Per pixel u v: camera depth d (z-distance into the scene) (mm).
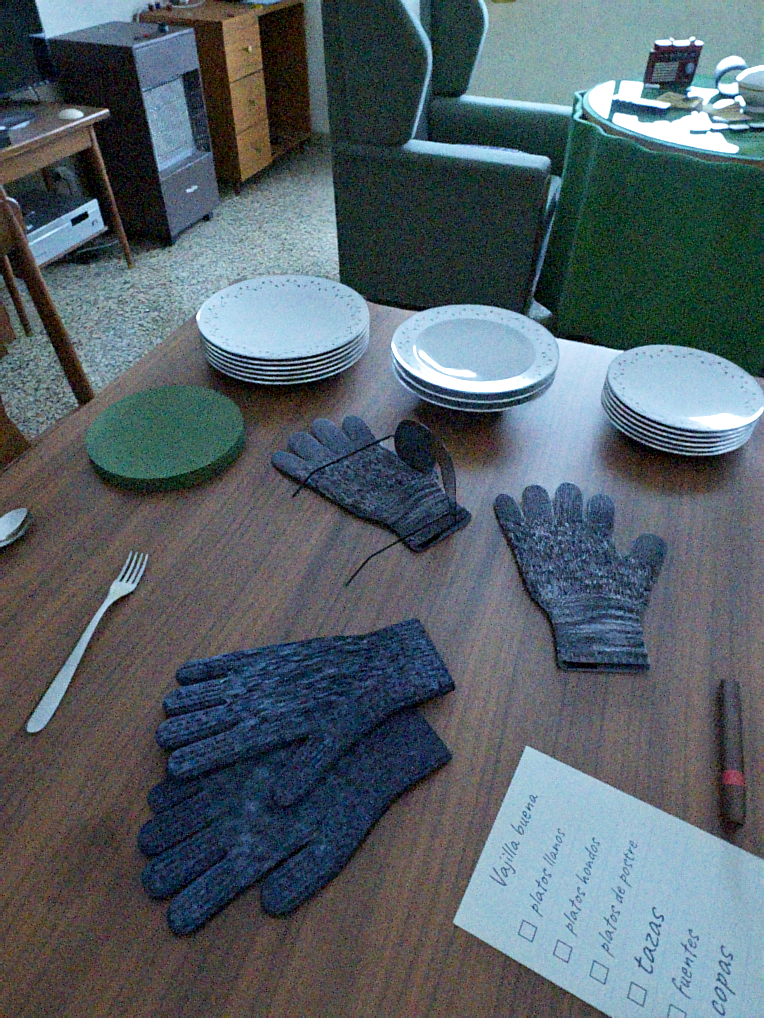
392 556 715
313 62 3863
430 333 947
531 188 2072
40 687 598
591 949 459
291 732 549
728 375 885
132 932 463
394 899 480
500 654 629
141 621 650
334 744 542
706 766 554
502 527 748
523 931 466
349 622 653
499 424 883
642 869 496
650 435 819
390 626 635
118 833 510
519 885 487
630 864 498
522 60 3503
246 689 582
